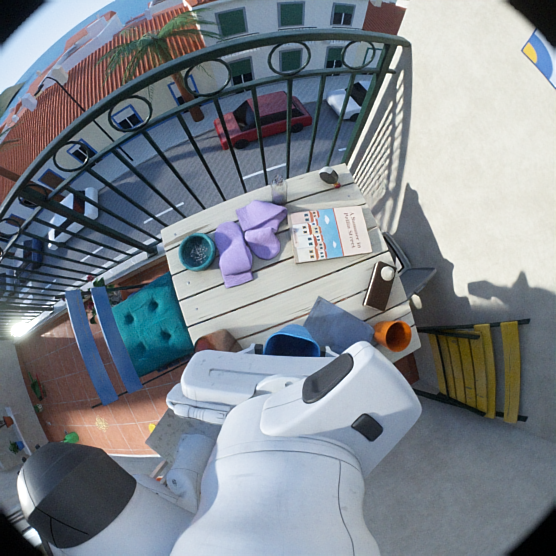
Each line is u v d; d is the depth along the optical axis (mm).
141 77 299
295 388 113
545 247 249
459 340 609
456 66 249
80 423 1203
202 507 57
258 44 316
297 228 577
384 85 551
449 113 384
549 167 163
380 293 528
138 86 308
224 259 562
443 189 570
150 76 300
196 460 518
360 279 574
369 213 595
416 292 704
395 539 243
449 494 303
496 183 352
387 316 560
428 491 370
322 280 577
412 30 265
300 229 577
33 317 1133
